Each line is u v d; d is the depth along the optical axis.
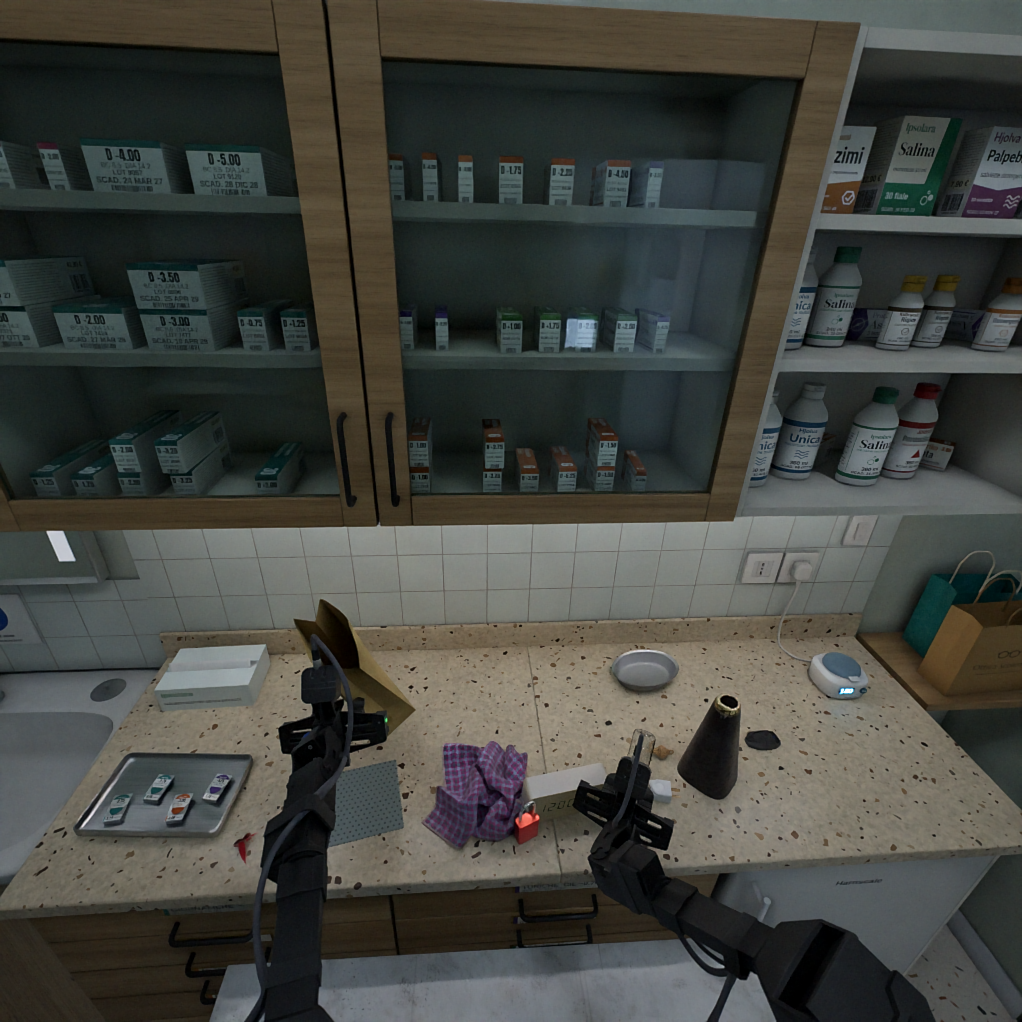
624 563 1.217
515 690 1.178
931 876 0.966
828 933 0.516
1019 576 1.330
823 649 1.320
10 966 1.014
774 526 1.199
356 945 0.939
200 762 0.997
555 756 1.031
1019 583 1.252
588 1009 0.784
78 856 0.848
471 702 1.145
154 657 1.249
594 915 0.887
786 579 1.261
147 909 0.805
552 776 0.917
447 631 1.263
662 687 1.196
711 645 1.324
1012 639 1.126
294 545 1.134
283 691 1.160
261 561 1.147
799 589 1.290
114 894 0.801
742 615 1.317
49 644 1.210
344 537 1.134
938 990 1.421
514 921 0.936
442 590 1.217
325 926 0.902
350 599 1.210
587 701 1.155
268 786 0.962
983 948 1.446
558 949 0.849
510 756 0.980
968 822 0.932
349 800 0.941
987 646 1.127
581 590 1.245
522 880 0.841
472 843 0.880
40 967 1.024
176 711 1.106
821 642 1.343
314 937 0.493
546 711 1.128
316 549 1.143
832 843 0.894
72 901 0.791
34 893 0.799
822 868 0.926
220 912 0.860
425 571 1.189
